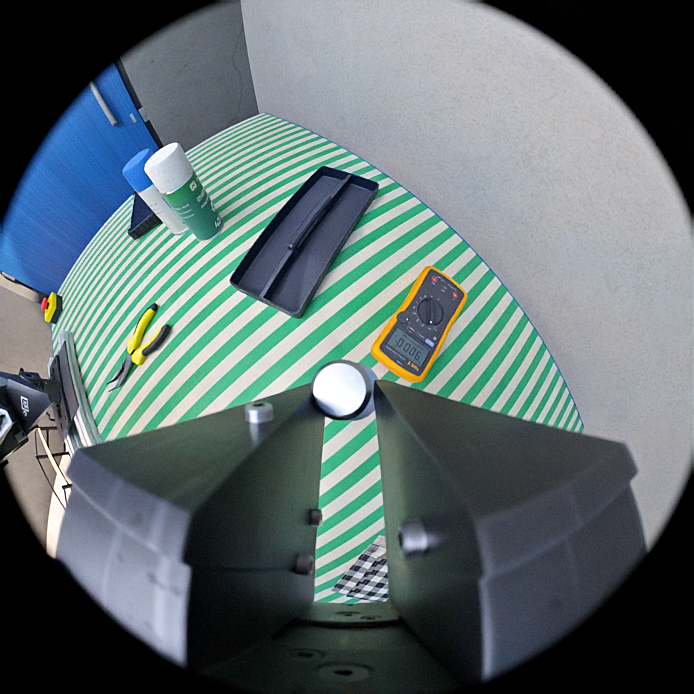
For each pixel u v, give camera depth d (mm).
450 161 364
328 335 332
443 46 117
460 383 332
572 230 243
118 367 293
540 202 268
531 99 118
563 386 345
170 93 270
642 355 185
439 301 314
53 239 287
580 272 277
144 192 214
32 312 289
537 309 442
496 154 268
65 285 307
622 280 187
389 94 299
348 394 69
